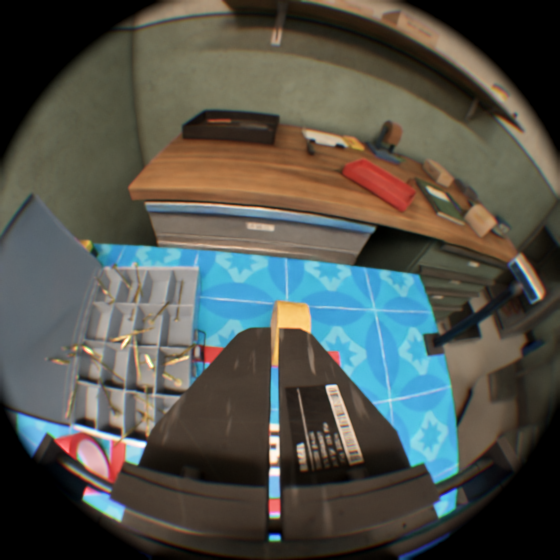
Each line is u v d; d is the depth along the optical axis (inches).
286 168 20.45
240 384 2.67
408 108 25.69
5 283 5.70
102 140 19.90
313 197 18.02
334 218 20.22
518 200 35.10
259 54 20.34
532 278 8.07
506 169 29.29
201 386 2.58
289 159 21.89
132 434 10.08
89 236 22.83
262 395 2.51
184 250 20.02
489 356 52.18
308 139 27.21
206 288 18.13
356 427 2.04
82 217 20.54
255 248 23.74
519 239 47.30
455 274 28.02
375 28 12.67
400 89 23.11
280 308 13.41
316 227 22.42
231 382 2.69
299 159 22.30
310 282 20.25
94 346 12.79
